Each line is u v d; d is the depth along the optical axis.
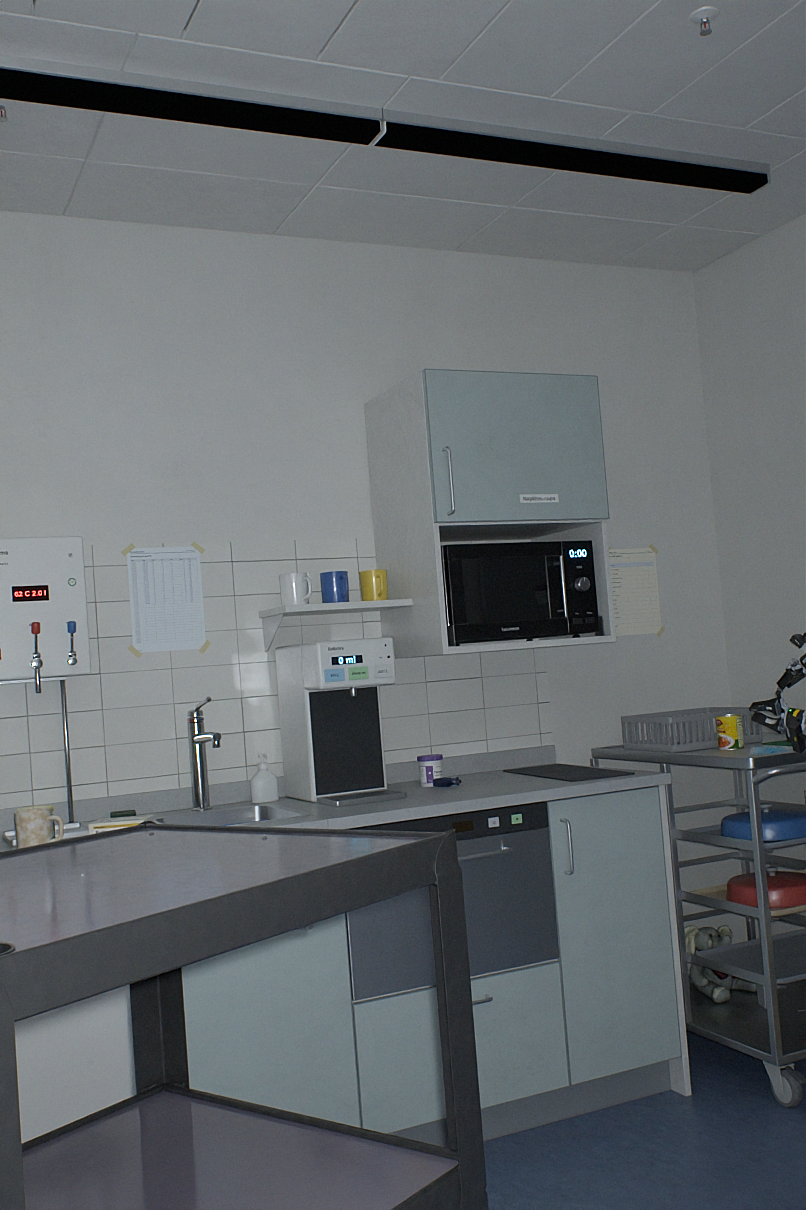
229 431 3.474
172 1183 1.393
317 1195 1.331
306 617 3.527
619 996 3.203
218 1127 1.556
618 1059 3.187
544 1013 3.101
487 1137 3.076
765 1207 2.601
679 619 4.116
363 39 2.498
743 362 4.036
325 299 3.635
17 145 2.860
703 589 4.170
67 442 3.273
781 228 3.842
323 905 1.211
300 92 2.706
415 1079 2.934
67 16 2.328
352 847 1.379
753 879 3.351
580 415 3.475
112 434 3.328
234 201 3.299
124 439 3.341
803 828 3.266
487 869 3.058
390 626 3.561
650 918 3.264
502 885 3.073
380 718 3.318
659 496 4.118
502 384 3.370
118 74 2.548
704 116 2.992
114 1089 2.603
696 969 3.684
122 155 2.958
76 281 3.316
